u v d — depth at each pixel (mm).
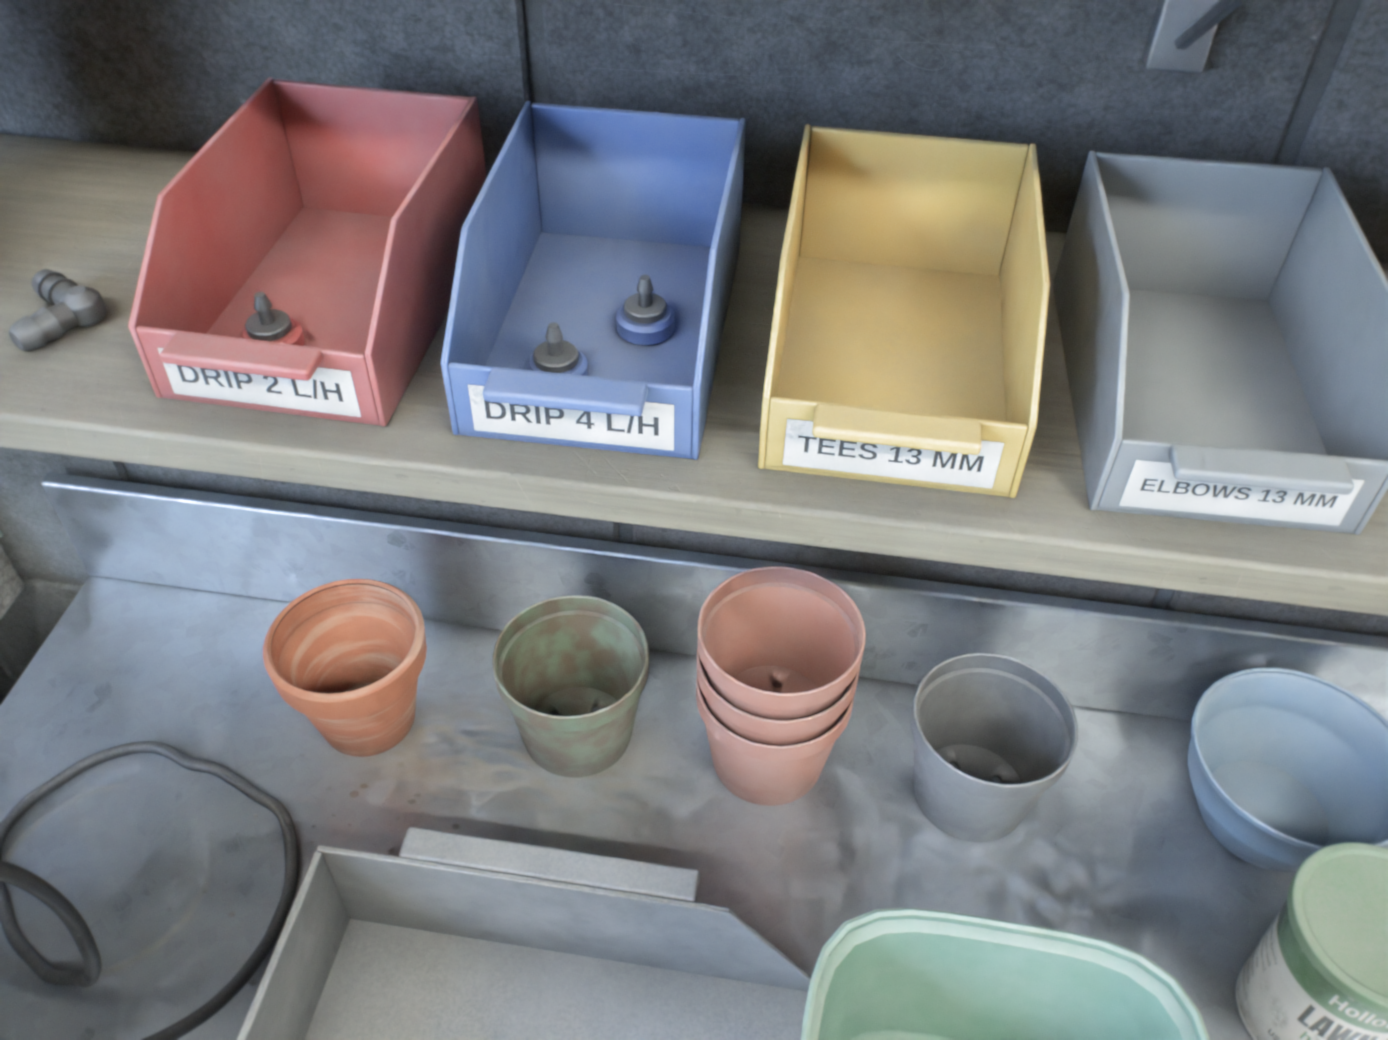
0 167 699
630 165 613
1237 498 492
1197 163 566
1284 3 568
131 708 914
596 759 858
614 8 619
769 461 518
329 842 836
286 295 605
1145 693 901
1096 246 539
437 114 609
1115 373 487
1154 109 613
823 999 505
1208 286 612
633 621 857
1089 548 496
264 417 545
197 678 934
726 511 513
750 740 792
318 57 664
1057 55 601
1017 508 509
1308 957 664
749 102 644
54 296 587
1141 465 486
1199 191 576
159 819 847
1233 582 496
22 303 604
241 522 925
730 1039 739
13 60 696
